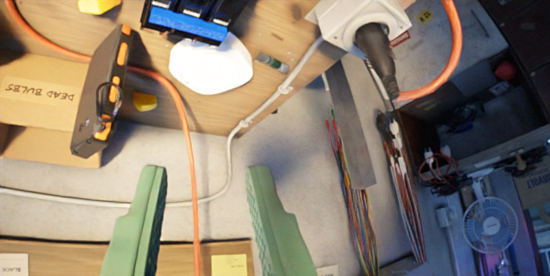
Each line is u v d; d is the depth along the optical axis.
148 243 0.078
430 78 0.987
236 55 0.283
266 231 0.091
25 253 0.273
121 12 0.238
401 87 1.105
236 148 0.583
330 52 0.346
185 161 0.502
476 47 0.822
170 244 0.421
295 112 0.743
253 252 0.503
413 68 1.060
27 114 0.233
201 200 0.478
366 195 0.702
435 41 0.975
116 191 0.405
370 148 0.899
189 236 0.447
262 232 0.093
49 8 0.209
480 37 0.809
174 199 0.459
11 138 0.313
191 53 0.270
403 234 0.821
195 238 0.367
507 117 1.047
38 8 0.204
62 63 0.277
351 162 0.358
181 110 0.384
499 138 1.073
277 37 0.310
